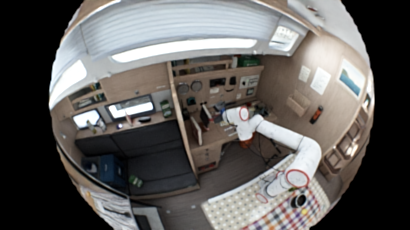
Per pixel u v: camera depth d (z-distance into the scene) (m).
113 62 0.392
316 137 0.826
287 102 1.067
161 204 1.051
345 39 0.289
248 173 1.519
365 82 0.223
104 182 0.626
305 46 0.782
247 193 0.692
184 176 1.095
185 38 0.448
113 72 0.429
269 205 0.573
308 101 0.892
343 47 0.398
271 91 1.378
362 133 0.553
